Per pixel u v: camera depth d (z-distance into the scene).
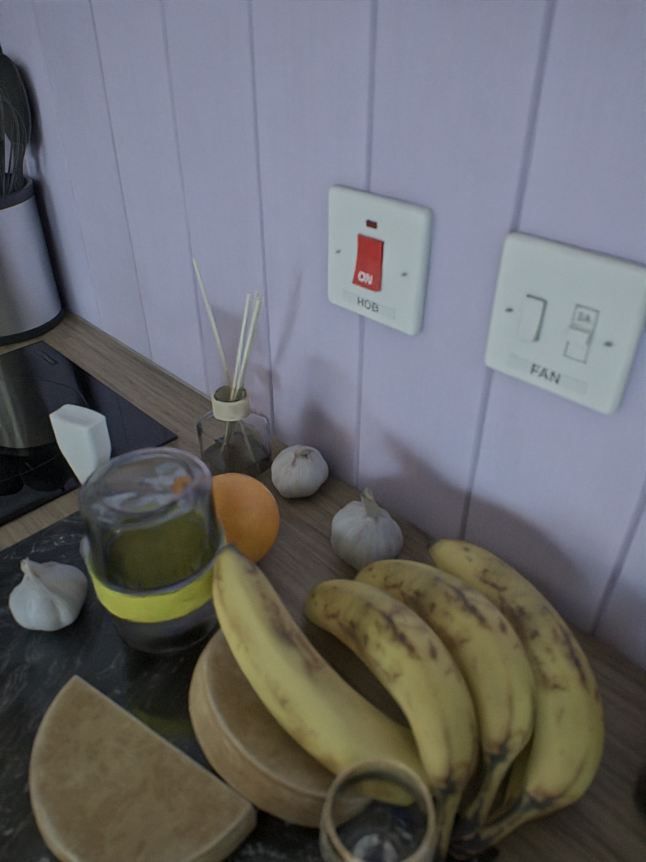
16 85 0.719
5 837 0.348
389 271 0.438
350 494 0.580
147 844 0.319
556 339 0.370
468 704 0.328
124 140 0.622
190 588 0.395
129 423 0.664
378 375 0.501
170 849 0.317
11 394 0.709
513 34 0.326
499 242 0.380
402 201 0.416
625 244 0.331
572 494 0.418
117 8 0.547
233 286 0.593
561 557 0.446
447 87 0.364
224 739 0.340
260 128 0.483
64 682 0.424
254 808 0.360
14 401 0.698
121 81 0.586
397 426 0.509
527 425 0.421
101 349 0.803
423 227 0.404
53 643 0.448
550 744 0.333
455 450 0.475
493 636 0.350
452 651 0.362
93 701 0.379
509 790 0.355
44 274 0.814
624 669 0.436
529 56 0.325
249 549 0.471
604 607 0.440
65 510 0.564
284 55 0.438
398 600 0.390
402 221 0.413
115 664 0.435
